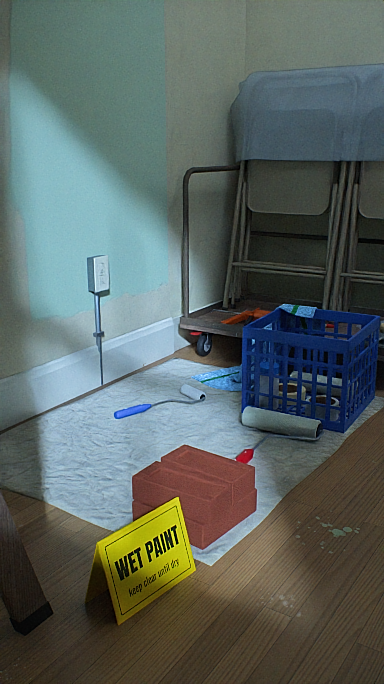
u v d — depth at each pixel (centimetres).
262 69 289.1
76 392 226.6
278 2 278.6
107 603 124.3
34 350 209.2
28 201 198.2
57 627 118.2
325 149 258.6
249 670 108.2
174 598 125.6
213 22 267.8
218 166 268.7
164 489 143.1
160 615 121.0
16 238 196.5
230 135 291.3
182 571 131.0
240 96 293.6
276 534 145.9
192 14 255.2
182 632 116.8
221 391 230.6
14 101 188.6
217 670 108.3
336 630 117.0
